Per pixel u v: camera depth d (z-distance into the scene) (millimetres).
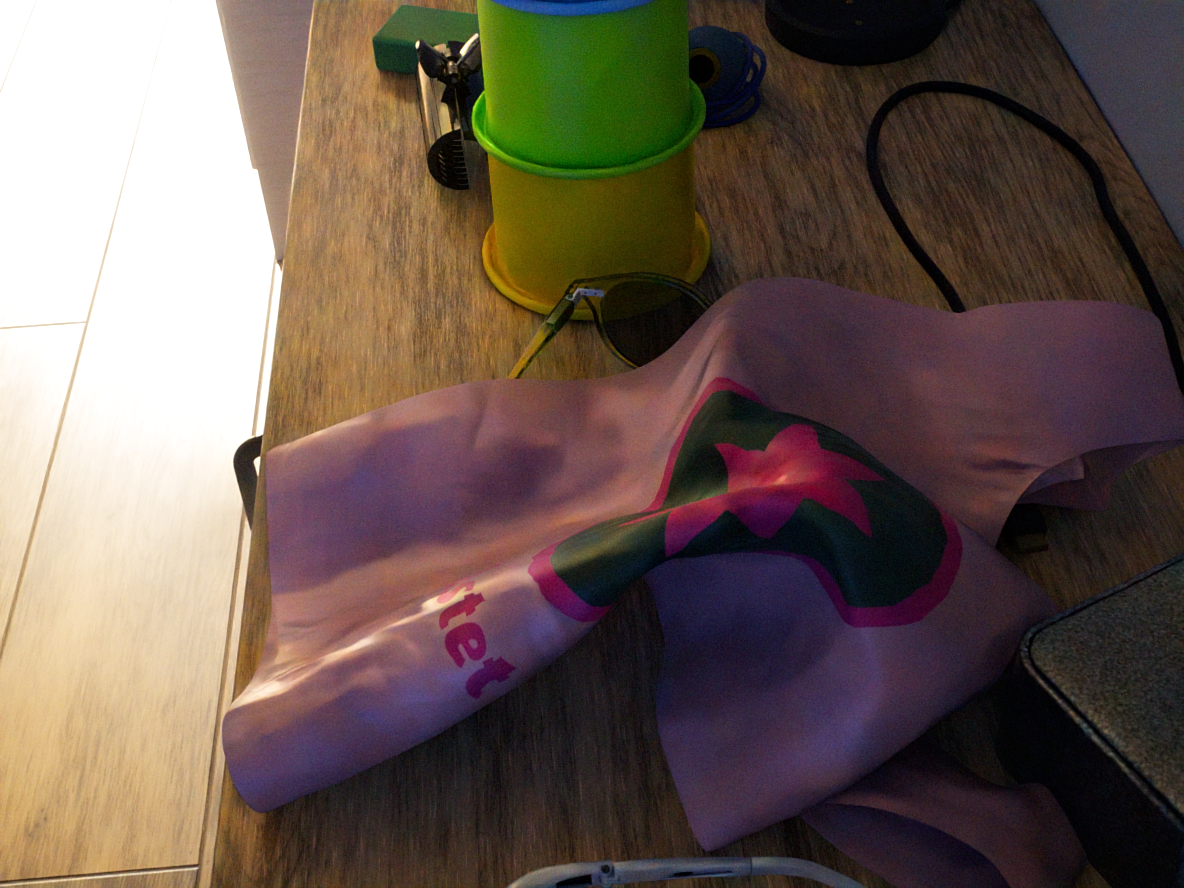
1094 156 738
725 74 756
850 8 841
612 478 547
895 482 464
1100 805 445
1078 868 457
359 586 542
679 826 478
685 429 513
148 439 1543
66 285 1736
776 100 786
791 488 435
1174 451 590
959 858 465
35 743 1276
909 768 466
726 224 709
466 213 723
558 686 519
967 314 564
